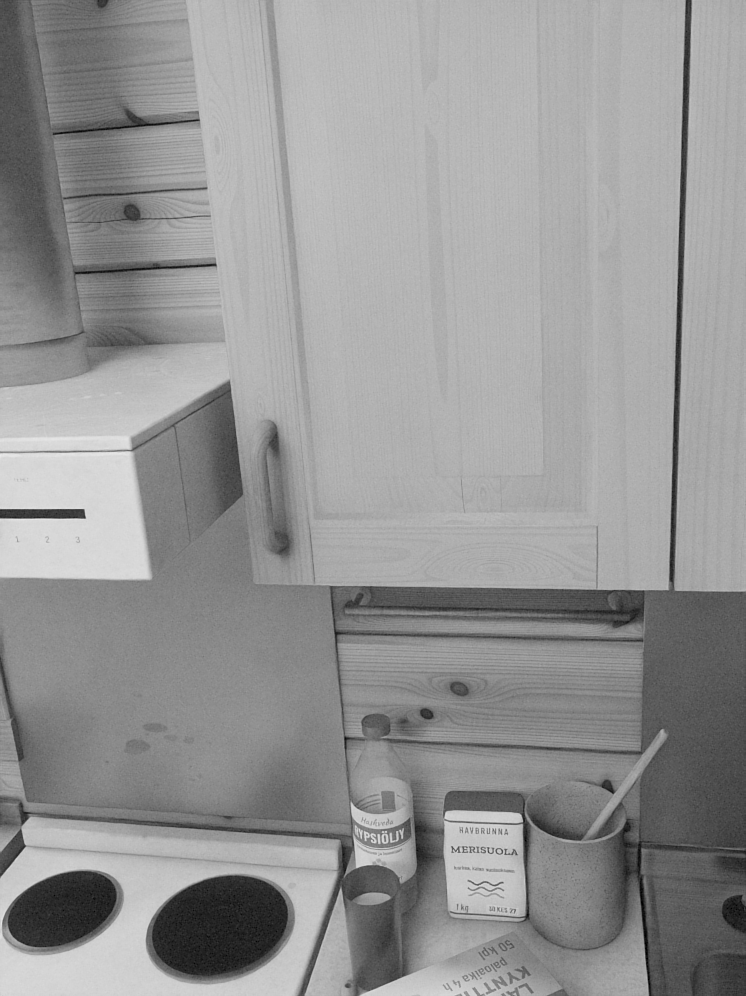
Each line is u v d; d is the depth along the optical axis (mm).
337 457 869
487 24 730
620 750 1258
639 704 1229
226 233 820
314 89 771
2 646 1398
